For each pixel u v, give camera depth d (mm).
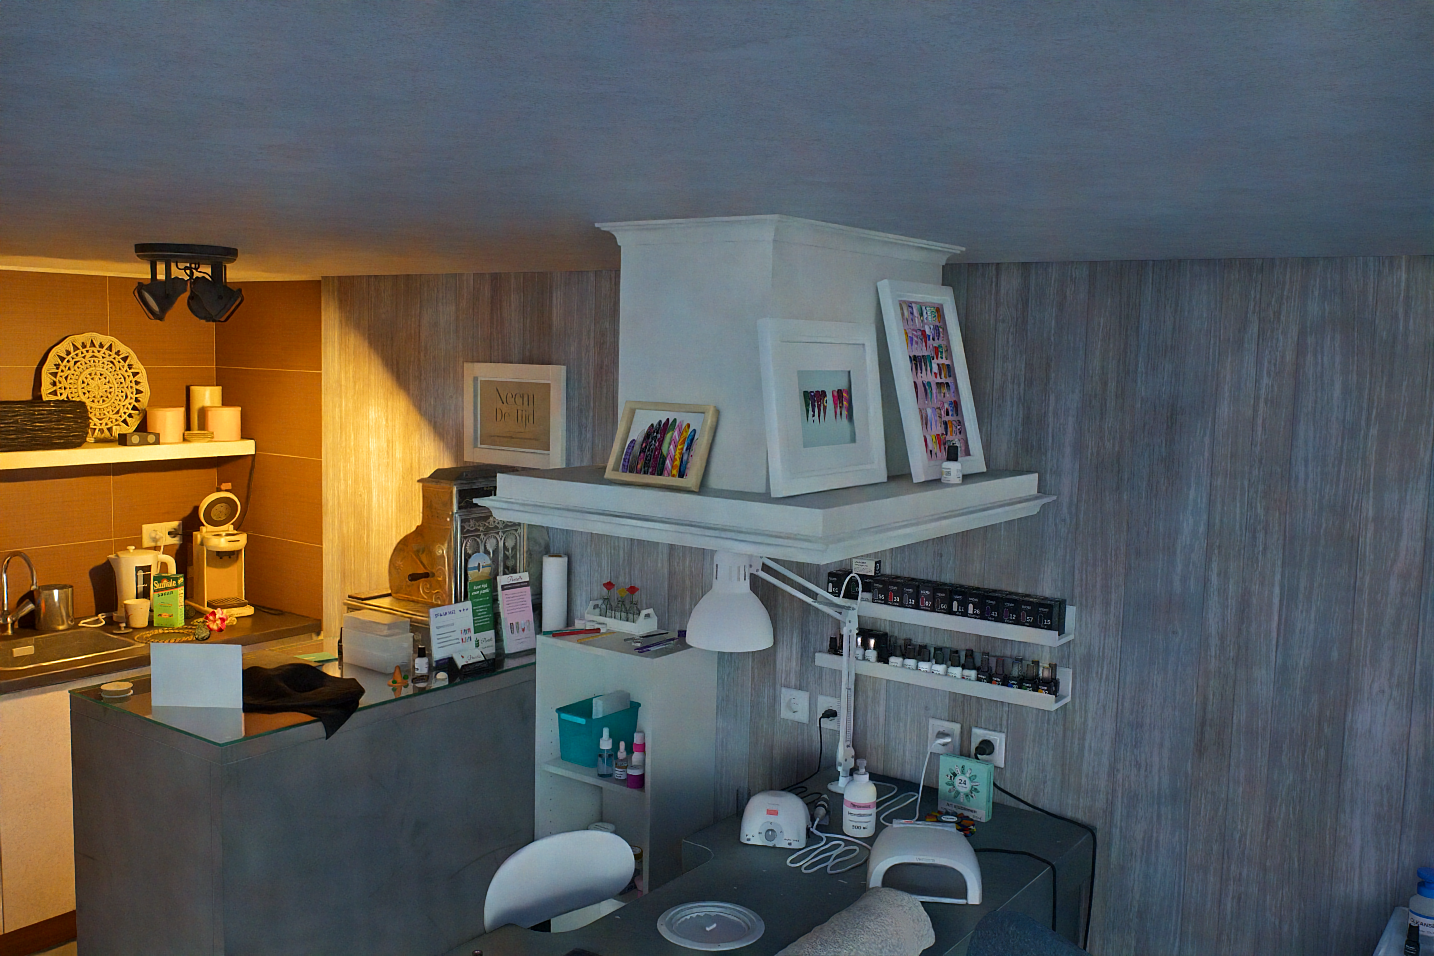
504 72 973
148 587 4351
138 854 2911
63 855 3765
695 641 2572
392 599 3582
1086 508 2796
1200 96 995
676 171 1505
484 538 3535
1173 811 2726
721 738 3431
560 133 1251
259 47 906
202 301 3066
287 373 4451
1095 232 2118
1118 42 831
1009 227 2073
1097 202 1703
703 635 2557
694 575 3449
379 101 1103
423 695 3128
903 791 3025
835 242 2139
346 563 4327
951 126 1158
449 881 3248
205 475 4711
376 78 1006
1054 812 2885
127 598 4325
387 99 1093
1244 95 987
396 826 3091
